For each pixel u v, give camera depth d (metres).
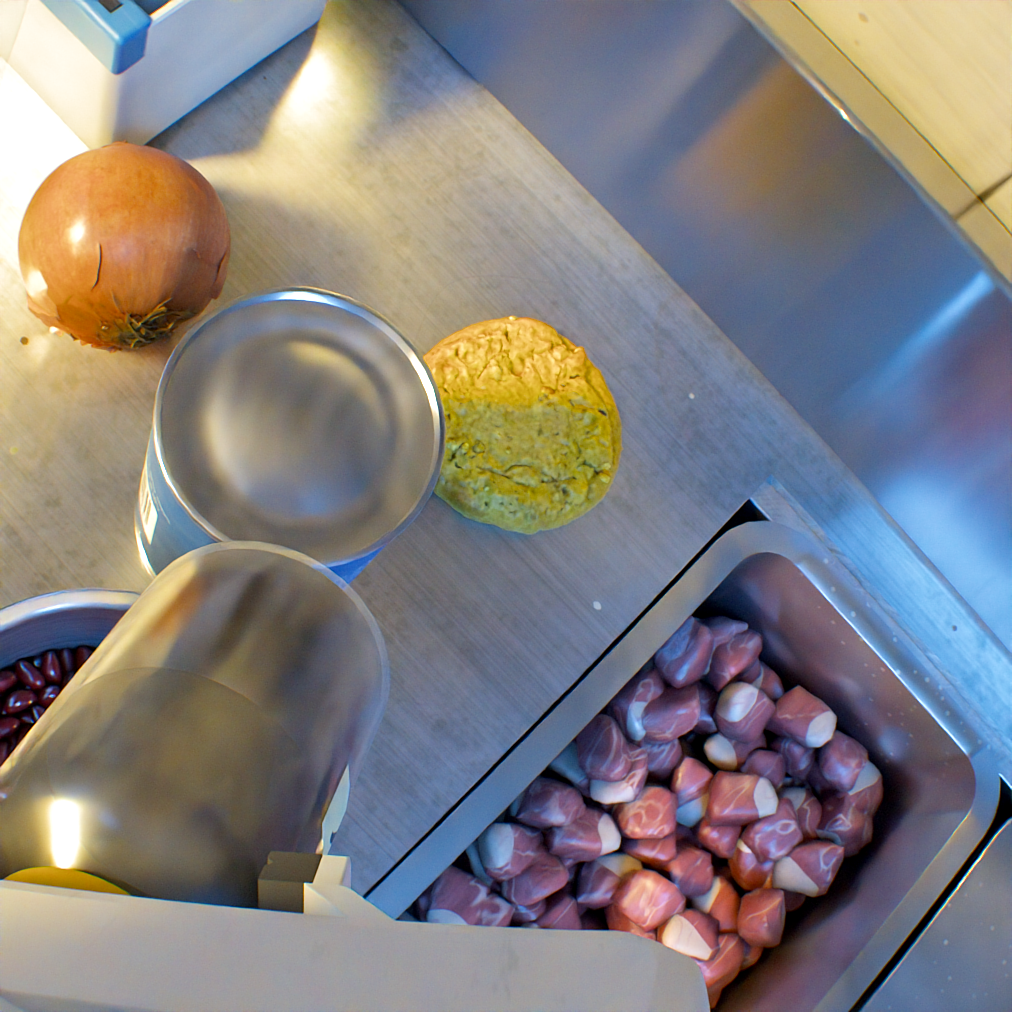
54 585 0.485
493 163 0.581
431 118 0.578
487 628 0.528
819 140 0.471
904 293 0.493
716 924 0.581
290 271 0.542
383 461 0.416
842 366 0.547
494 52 0.565
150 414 0.511
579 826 0.565
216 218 0.475
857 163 0.465
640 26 0.494
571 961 0.191
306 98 0.564
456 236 0.567
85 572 0.489
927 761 0.601
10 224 0.514
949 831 0.570
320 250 0.548
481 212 0.573
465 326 0.558
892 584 0.584
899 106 0.465
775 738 0.618
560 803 0.562
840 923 0.572
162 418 0.399
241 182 0.546
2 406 0.495
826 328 0.538
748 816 0.586
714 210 0.538
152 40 0.453
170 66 0.484
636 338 0.579
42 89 0.513
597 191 0.583
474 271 0.565
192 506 0.391
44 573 0.485
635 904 0.566
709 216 0.542
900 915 0.549
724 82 0.484
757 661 0.625
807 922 0.595
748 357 0.587
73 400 0.504
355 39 0.578
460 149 0.578
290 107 0.561
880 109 0.458
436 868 0.501
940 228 0.458
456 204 0.571
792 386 0.579
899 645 0.581
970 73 0.432
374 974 0.184
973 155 0.456
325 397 0.415
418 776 0.505
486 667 0.524
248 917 0.199
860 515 0.588
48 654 0.459
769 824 0.588
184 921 0.195
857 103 0.455
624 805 0.580
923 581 0.589
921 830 0.589
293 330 0.418
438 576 0.528
